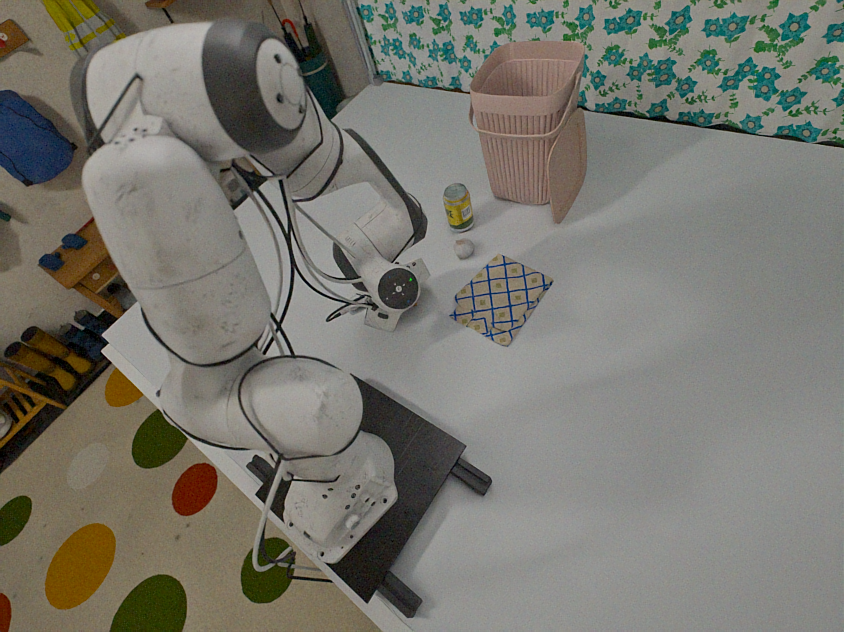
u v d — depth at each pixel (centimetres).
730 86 100.1
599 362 81.8
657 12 96.6
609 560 64.6
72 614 155.0
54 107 191.2
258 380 46.1
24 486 191.9
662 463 69.9
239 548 153.1
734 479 66.3
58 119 193.8
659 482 68.6
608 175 107.5
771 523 62.3
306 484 67.2
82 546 168.8
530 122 86.8
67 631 152.1
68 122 197.0
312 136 49.6
